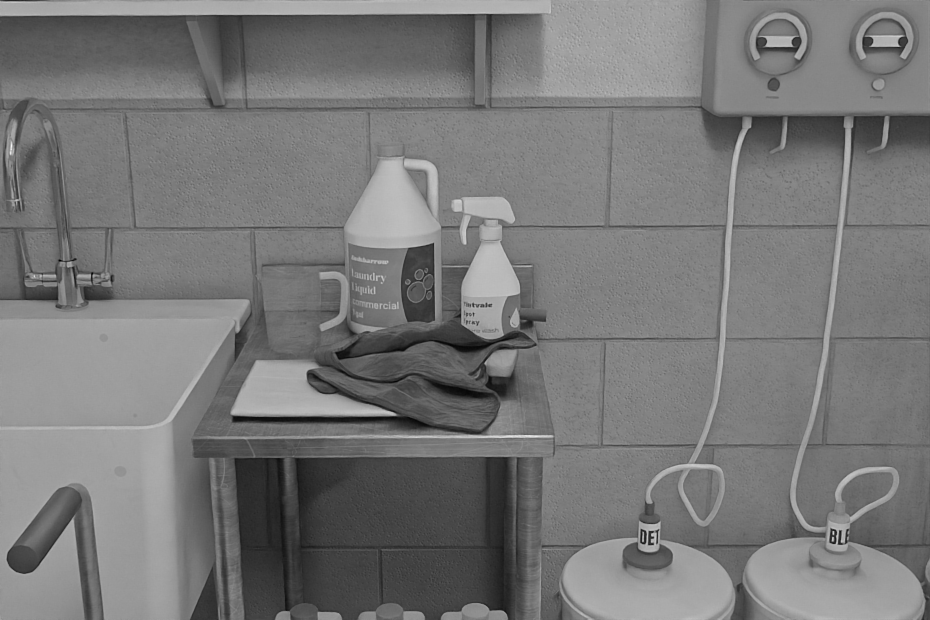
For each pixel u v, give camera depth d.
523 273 1.954
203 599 2.150
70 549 1.484
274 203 1.936
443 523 2.105
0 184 1.928
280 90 1.883
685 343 2.005
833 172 1.920
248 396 1.550
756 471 2.074
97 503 1.461
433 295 1.827
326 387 1.556
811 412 1.956
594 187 1.928
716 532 2.109
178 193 1.932
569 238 1.952
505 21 1.851
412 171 1.920
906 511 2.096
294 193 1.931
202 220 1.945
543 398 1.574
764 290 1.978
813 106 1.778
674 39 1.859
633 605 1.839
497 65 1.871
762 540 2.113
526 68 1.872
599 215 1.941
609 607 1.836
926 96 1.773
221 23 1.853
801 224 1.945
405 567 2.130
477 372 1.640
